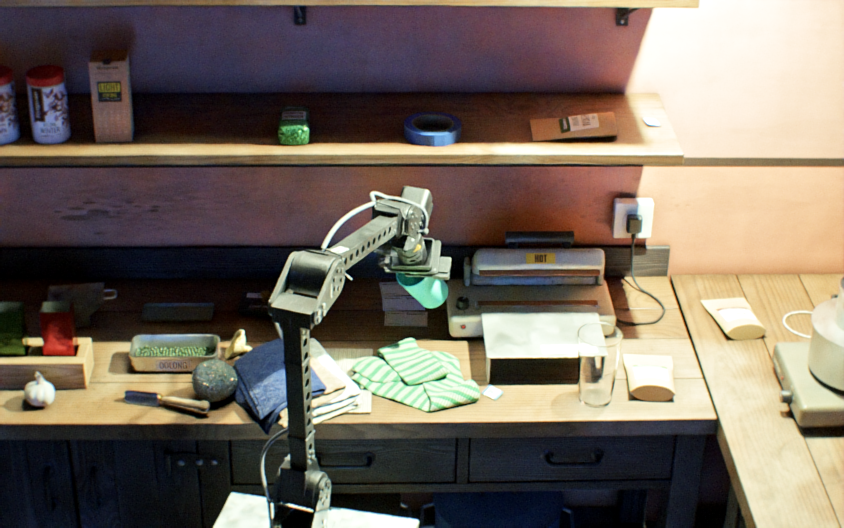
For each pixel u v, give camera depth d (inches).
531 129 118.21
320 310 95.38
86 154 113.09
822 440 112.50
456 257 131.61
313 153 113.90
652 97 124.49
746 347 123.65
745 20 122.64
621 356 122.16
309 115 117.40
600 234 131.84
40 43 120.96
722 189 130.19
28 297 128.24
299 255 97.67
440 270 118.13
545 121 119.35
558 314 122.75
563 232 122.72
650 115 121.29
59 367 115.42
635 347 123.37
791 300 130.34
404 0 108.23
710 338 124.76
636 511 143.13
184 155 113.44
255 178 127.75
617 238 132.11
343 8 120.72
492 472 118.10
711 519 144.32
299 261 97.29
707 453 144.08
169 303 127.16
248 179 127.77
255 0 107.73
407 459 117.12
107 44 121.28
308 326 95.27
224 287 130.40
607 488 119.39
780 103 126.42
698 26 122.74
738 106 126.40
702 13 122.20
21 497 117.43
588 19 122.06
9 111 113.64
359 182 128.37
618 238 132.11
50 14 119.80
